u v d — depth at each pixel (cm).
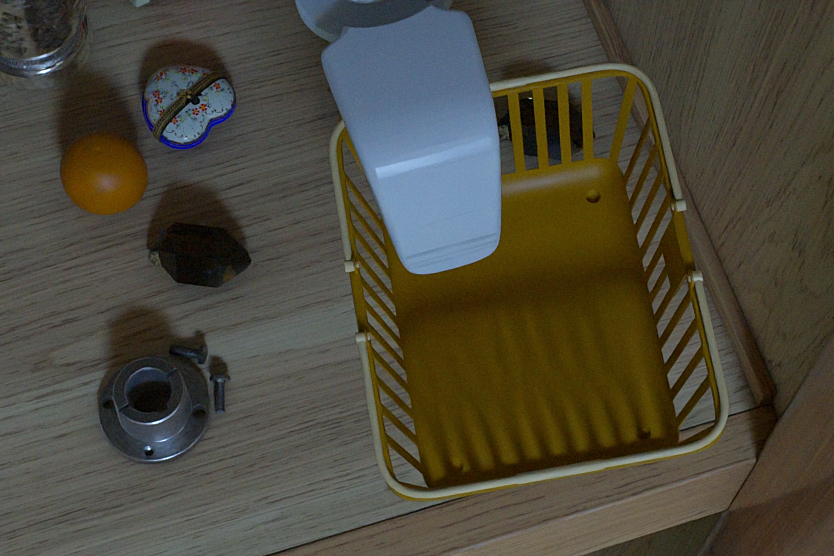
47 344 94.1
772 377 91.9
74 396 92.7
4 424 92.0
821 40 73.8
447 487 63.8
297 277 96.1
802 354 86.5
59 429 91.9
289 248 97.0
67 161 94.2
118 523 89.5
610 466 63.5
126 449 90.7
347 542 89.1
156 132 98.4
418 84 58.6
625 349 73.1
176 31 103.6
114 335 94.4
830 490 81.0
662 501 92.8
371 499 90.3
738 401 93.0
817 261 81.1
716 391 64.3
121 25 103.7
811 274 82.3
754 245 89.1
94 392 92.9
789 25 76.7
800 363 87.1
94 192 93.8
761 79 81.9
